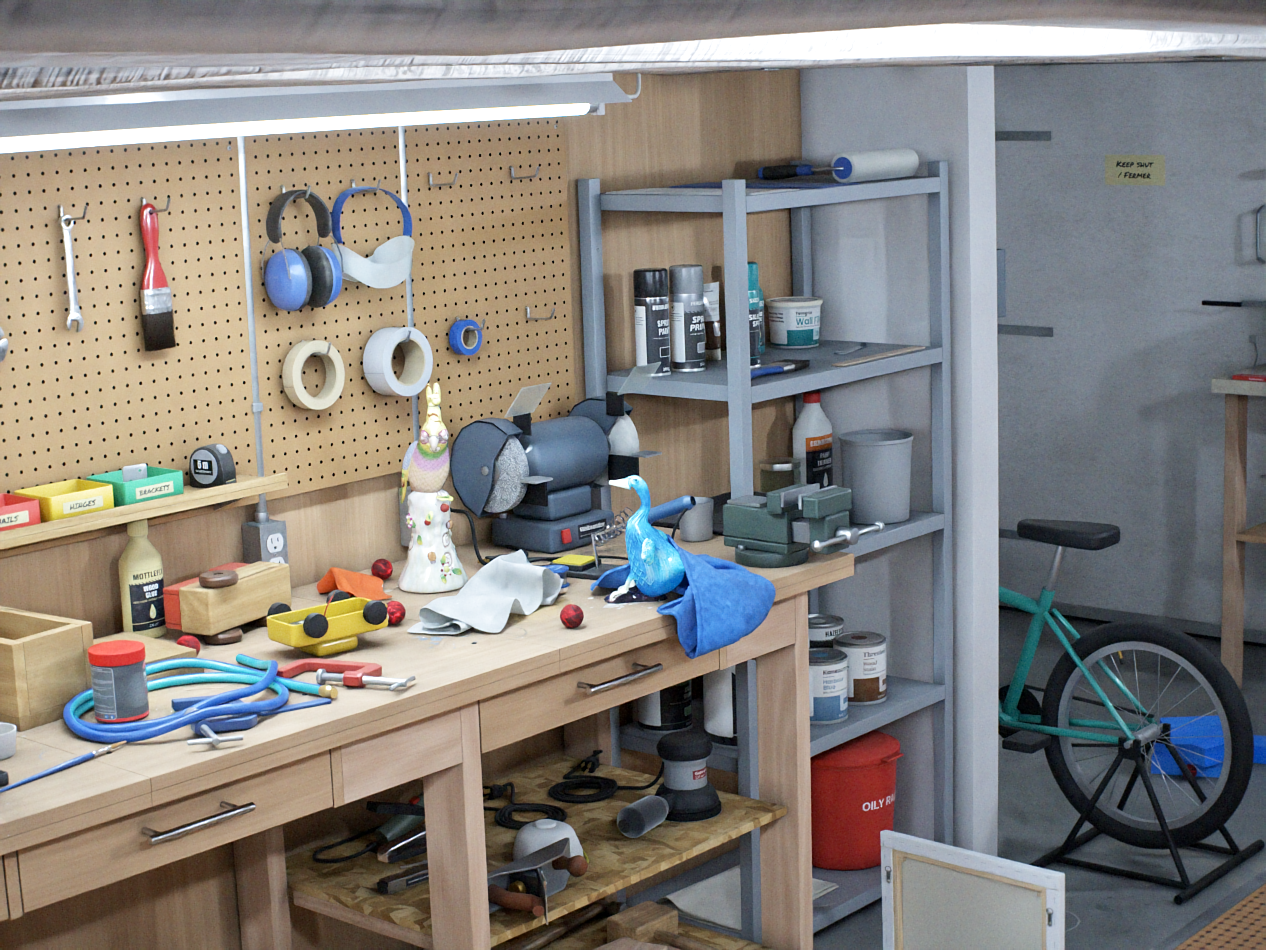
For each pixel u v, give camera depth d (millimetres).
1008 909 3912
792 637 3758
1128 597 6656
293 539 3627
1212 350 6341
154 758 2716
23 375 3166
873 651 4361
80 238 3219
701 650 3375
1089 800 4774
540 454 3789
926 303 4447
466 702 3050
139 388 3328
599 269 4086
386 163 3671
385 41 244
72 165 3196
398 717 2952
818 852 4476
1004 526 6913
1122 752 4626
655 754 4201
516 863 3431
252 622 3402
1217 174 6241
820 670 4239
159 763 2695
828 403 4650
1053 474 6765
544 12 259
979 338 4413
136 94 2645
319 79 1422
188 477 3415
